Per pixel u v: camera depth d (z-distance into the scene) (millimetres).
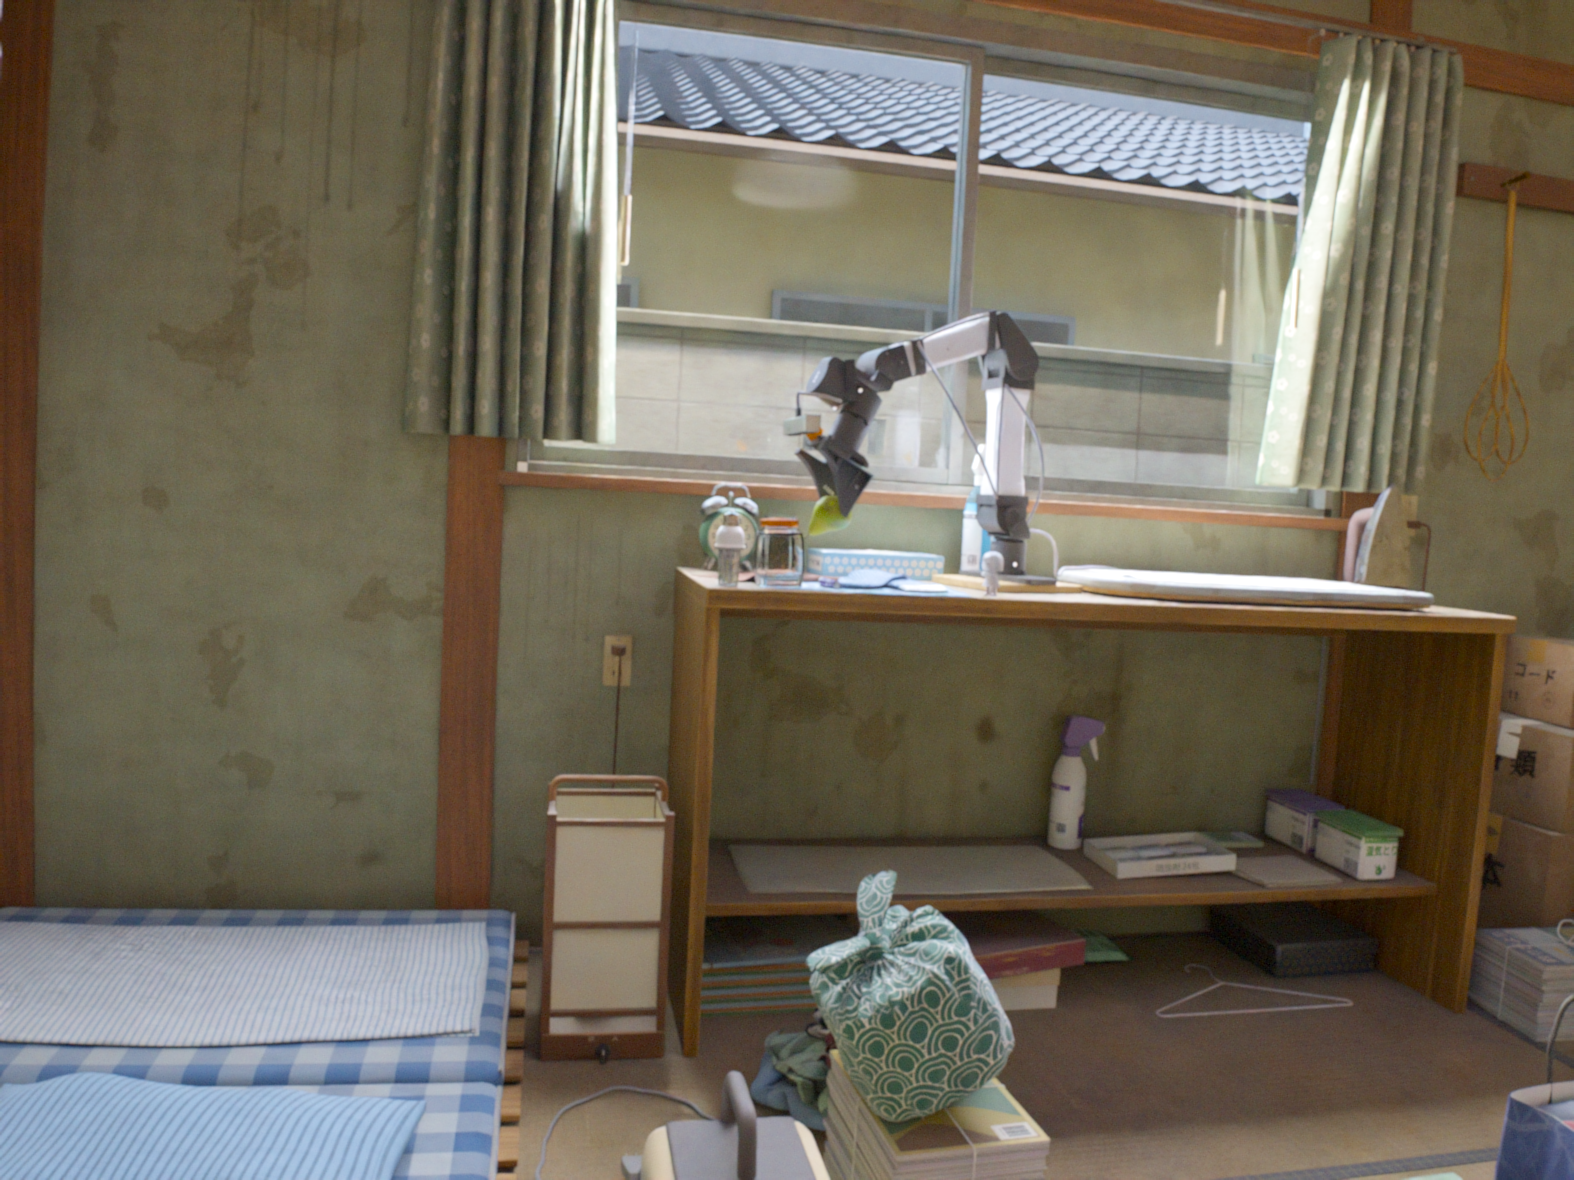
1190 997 2096
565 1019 1794
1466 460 2497
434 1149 1323
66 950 1778
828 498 1873
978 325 1948
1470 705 2066
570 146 1996
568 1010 1750
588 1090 1666
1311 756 2474
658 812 1882
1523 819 2301
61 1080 1228
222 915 1990
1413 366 2350
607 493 2151
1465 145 2444
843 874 2029
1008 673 2326
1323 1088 1764
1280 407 2370
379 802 2112
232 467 2023
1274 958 2202
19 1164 1077
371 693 2096
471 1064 1531
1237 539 2402
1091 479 2388
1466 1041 1942
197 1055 1497
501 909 2168
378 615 2088
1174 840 2262
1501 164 2465
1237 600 1917
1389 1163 1549
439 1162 1297
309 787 2086
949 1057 1243
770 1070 1668
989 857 2171
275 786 2075
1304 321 2327
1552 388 2529
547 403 2099
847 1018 1268
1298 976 2205
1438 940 2110
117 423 1981
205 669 2038
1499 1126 1653
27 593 1961
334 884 2106
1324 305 2346
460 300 1978
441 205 1988
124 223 1959
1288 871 2145
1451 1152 1579
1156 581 1934
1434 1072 1825
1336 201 2270
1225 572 2402
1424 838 2162
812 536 2230
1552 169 2491
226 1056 1501
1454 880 2080
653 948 1773
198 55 1961
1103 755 2379
